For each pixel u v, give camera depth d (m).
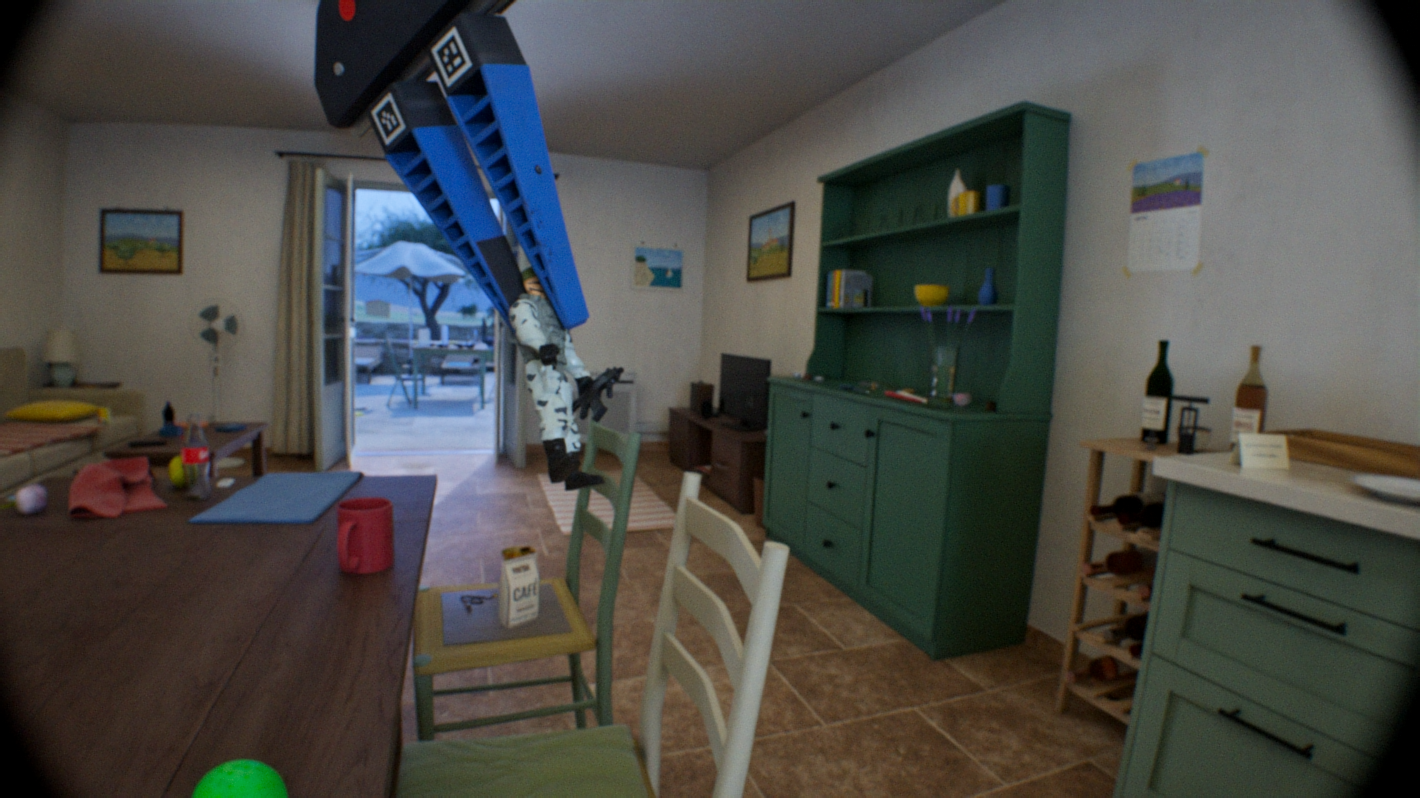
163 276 4.581
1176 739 1.315
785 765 1.713
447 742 0.983
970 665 2.279
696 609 0.982
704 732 1.850
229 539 1.067
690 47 3.227
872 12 2.746
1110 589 1.828
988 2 2.564
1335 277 1.479
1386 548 0.951
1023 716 1.952
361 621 0.818
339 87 0.285
